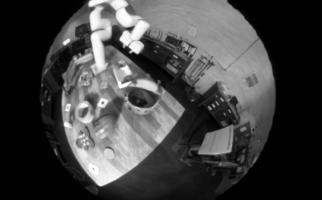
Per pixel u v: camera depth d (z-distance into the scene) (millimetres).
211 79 1742
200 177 525
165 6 692
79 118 159
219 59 1166
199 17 595
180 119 1366
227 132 367
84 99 248
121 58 577
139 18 195
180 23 1128
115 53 612
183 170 689
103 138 202
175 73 1954
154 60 2021
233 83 1150
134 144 243
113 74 426
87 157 97
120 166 153
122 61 548
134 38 299
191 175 598
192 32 1147
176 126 1244
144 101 367
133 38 298
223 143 315
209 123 1575
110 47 693
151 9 965
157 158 791
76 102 209
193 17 699
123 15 129
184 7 507
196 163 805
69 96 182
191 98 1737
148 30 2064
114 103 320
